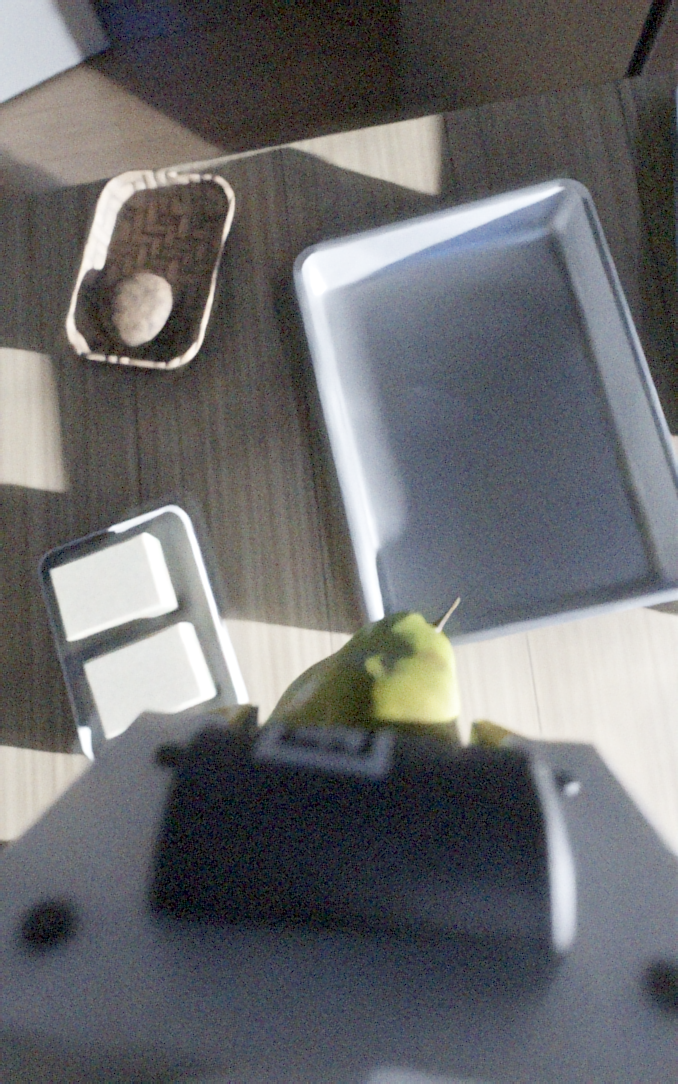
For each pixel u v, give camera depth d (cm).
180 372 44.5
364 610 40.3
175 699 37.0
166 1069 5.3
